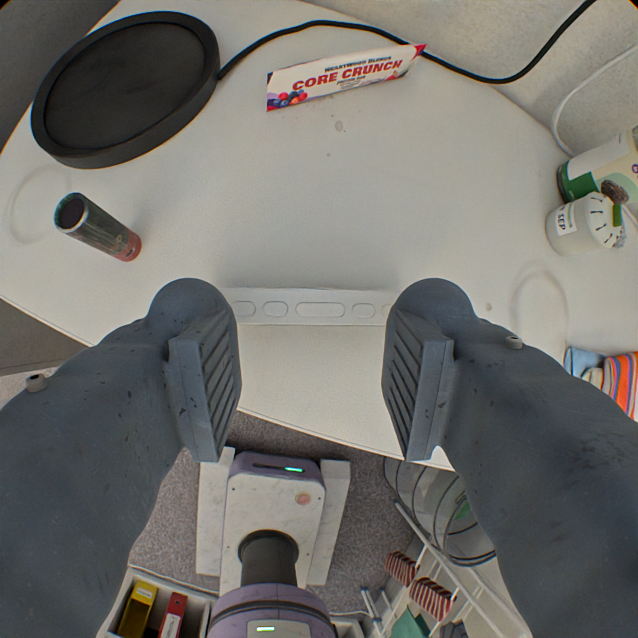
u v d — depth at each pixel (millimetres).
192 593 956
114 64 173
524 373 56
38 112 159
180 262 200
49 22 152
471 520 912
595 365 248
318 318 141
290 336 212
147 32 177
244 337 207
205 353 71
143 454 54
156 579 942
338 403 217
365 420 220
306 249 214
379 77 212
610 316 271
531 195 251
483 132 243
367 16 232
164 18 178
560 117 249
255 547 744
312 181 216
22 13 112
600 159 194
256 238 209
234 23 206
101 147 174
